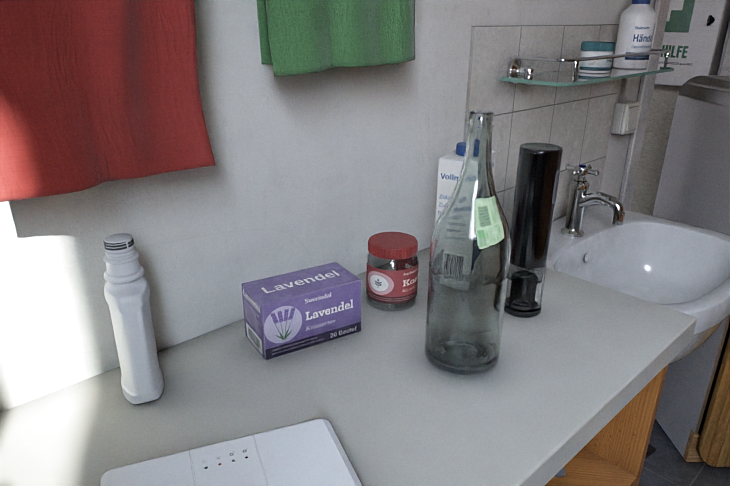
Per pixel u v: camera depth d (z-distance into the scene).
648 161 2.595
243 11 0.648
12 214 0.544
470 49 0.939
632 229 1.297
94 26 0.472
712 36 2.165
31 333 0.586
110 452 0.531
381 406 0.598
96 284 0.619
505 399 0.611
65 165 0.479
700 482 1.700
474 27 0.923
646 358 0.686
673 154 1.861
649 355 0.692
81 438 0.548
